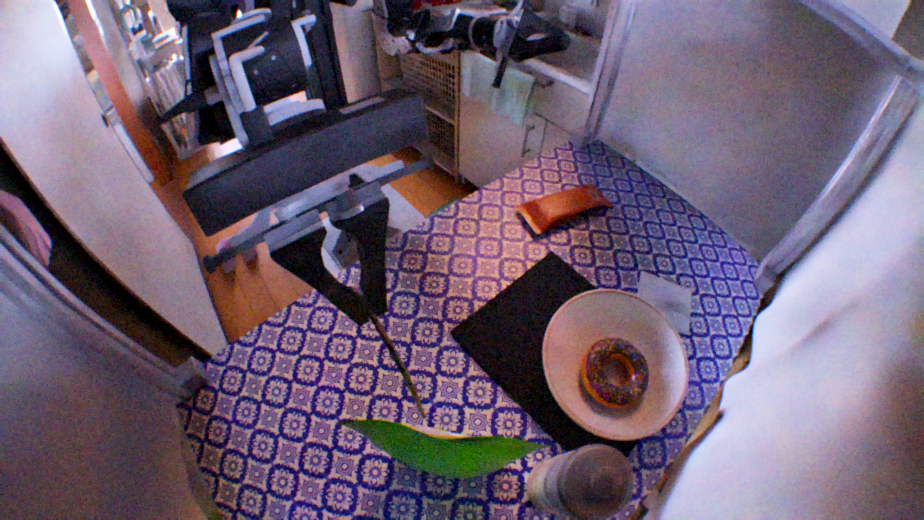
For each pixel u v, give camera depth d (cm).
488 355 50.2
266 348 50.1
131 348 34.0
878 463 8.9
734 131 53.8
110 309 56.4
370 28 154.7
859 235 27.7
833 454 14.0
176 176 189.6
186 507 31.8
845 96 30.1
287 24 16.6
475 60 108.0
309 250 22.1
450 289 56.9
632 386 42.6
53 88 42.9
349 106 16.3
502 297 55.7
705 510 25.5
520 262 60.2
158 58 204.3
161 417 37.6
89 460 19.9
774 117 44.7
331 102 56.5
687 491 31.8
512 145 129.6
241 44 15.5
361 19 147.6
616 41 58.8
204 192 12.7
